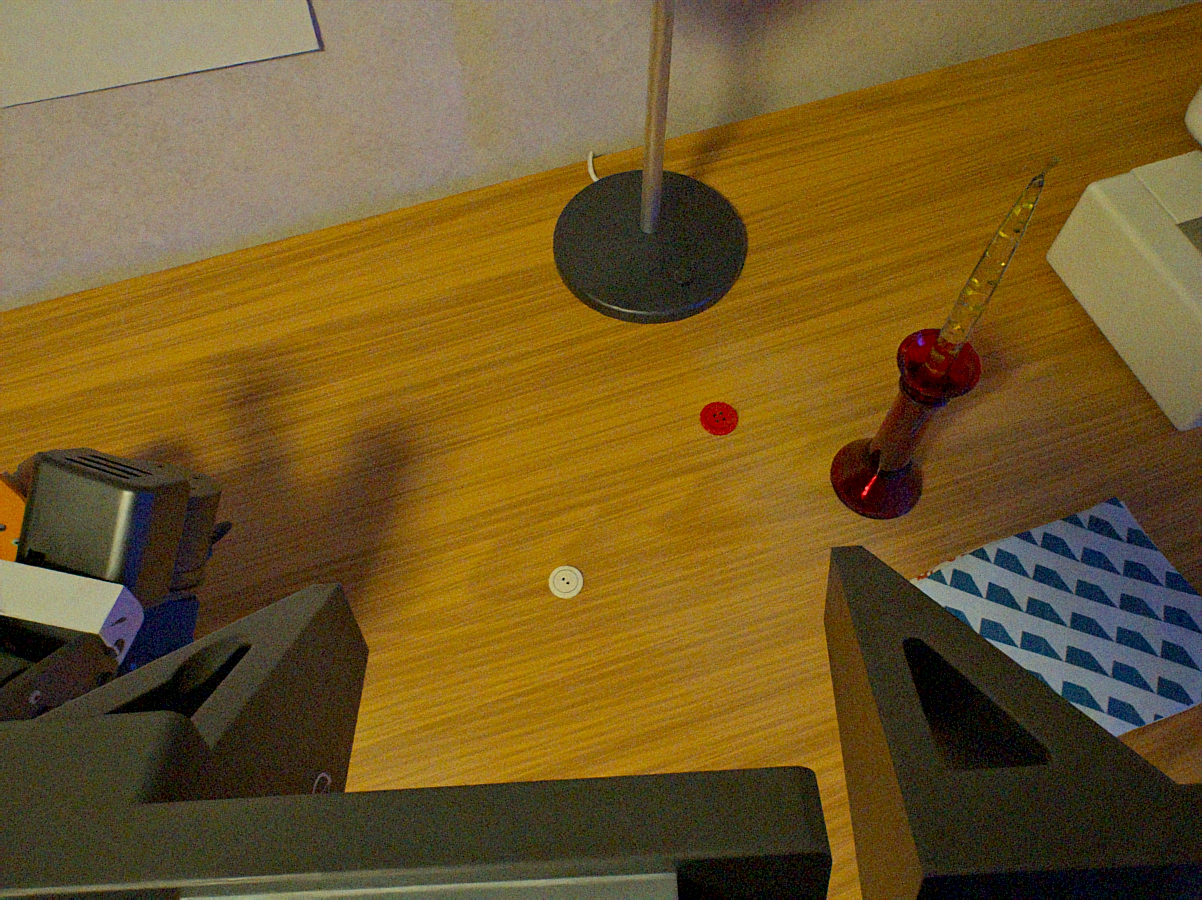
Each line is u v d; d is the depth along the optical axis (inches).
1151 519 24.42
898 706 4.23
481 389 26.69
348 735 5.11
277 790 4.14
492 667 22.71
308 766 4.51
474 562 24.07
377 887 2.93
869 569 4.87
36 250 27.97
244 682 4.10
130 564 14.79
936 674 4.52
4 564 14.51
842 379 26.70
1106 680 22.32
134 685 4.17
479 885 2.92
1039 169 30.66
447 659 22.82
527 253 29.17
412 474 25.36
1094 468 25.18
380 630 23.21
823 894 3.00
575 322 27.82
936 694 4.59
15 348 27.62
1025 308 27.87
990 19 33.22
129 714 3.40
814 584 23.66
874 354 27.12
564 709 22.19
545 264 28.94
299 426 26.16
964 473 25.16
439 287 28.55
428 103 28.27
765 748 21.68
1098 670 22.43
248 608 23.53
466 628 23.20
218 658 4.48
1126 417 25.96
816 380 26.70
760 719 22.01
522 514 24.73
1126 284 25.60
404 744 21.84
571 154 31.92
